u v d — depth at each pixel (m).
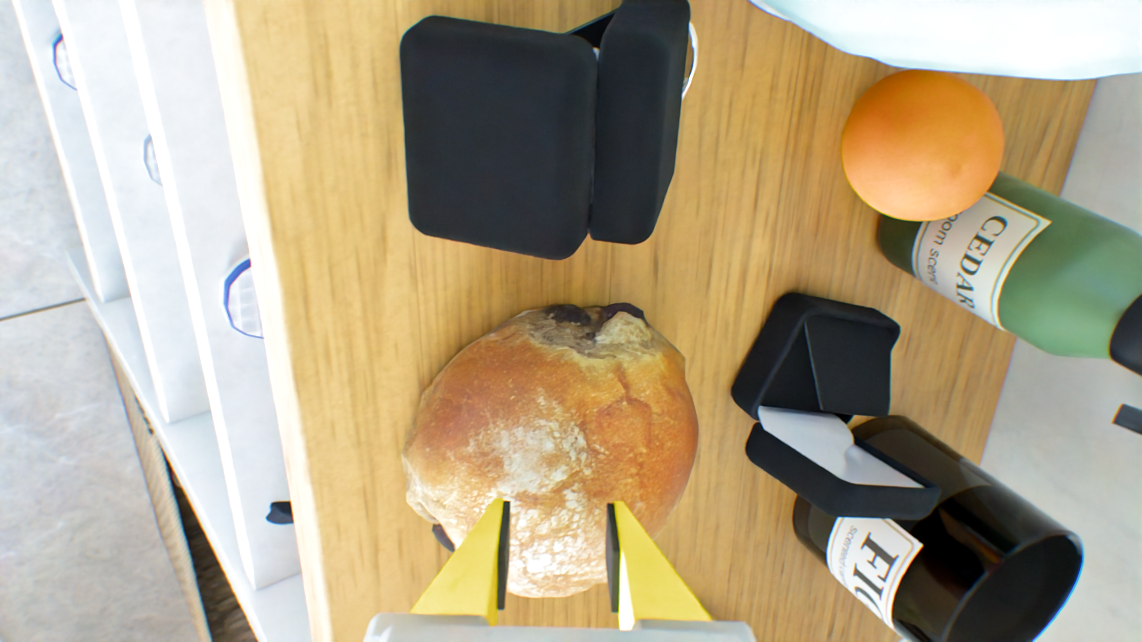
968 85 0.372
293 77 0.289
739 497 0.485
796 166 0.401
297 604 0.623
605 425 0.343
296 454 0.355
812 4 0.277
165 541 1.094
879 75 0.399
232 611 1.062
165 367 0.730
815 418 0.451
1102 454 0.518
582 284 0.376
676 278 0.398
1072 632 0.565
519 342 0.346
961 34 0.254
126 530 1.111
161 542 1.140
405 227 0.329
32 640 1.121
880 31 0.270
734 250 0.406
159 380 0.732
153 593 1.167
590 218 0.312
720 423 0.453
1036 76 0.270
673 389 0.357
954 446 0.555
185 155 0.487
